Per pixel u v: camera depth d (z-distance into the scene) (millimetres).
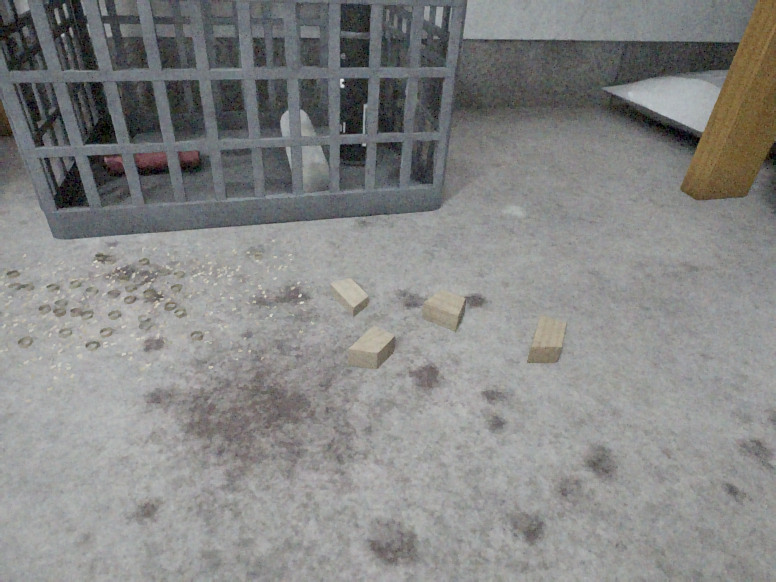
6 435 345
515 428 372
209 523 302
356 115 697
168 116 506
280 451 346
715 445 368
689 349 454
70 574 275
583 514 319
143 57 834
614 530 311
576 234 619
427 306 460
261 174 564
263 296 486
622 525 314
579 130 952
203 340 432
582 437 368
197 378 396
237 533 298
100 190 637
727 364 440
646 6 998
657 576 290
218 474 329
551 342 423
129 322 445
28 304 458
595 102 1097
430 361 425
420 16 513
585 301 506
